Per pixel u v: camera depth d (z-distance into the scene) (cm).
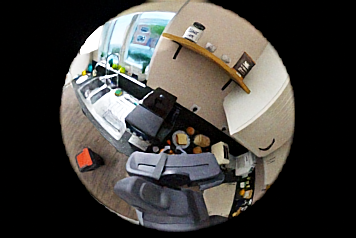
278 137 18.4
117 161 87.6
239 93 39.5
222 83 49.6
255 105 23.9
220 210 34.8
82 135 62.4
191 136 83.0
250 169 53.0
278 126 15.6
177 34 33.0
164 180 10.0
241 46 23.7
